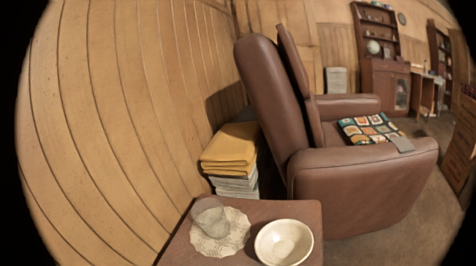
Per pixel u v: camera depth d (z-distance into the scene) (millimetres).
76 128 179
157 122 457
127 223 276
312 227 301
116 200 265
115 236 219
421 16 812
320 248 243
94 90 228
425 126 1148
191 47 633
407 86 1384
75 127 176
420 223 344
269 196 848
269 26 1828
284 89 460
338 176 402
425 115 1337
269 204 401
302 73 449
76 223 117
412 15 957
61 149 130
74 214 123
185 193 562
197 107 693
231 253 275
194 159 649
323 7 1651
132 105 356
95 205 196
